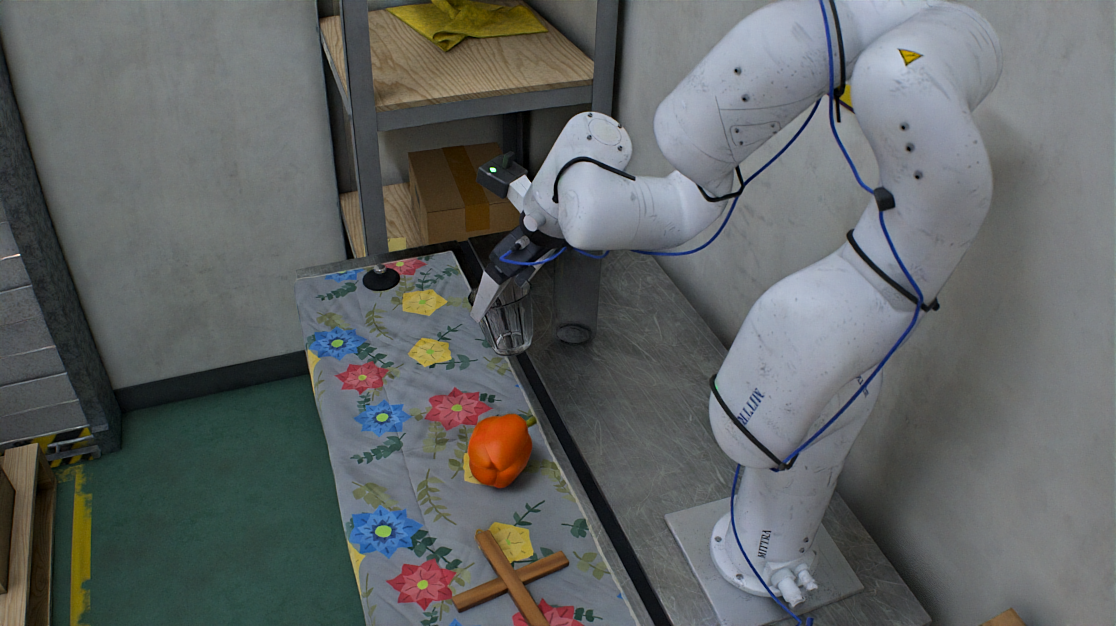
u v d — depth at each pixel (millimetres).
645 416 1090
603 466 1020
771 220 1075
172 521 1820
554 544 924
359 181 1355
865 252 602
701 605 864
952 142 485
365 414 1077
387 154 1941
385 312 1246
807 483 765
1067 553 673
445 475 1000
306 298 1264
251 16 1626
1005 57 645
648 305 1278
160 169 1750
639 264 1365
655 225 810
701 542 921
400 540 921
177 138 1723
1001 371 732
